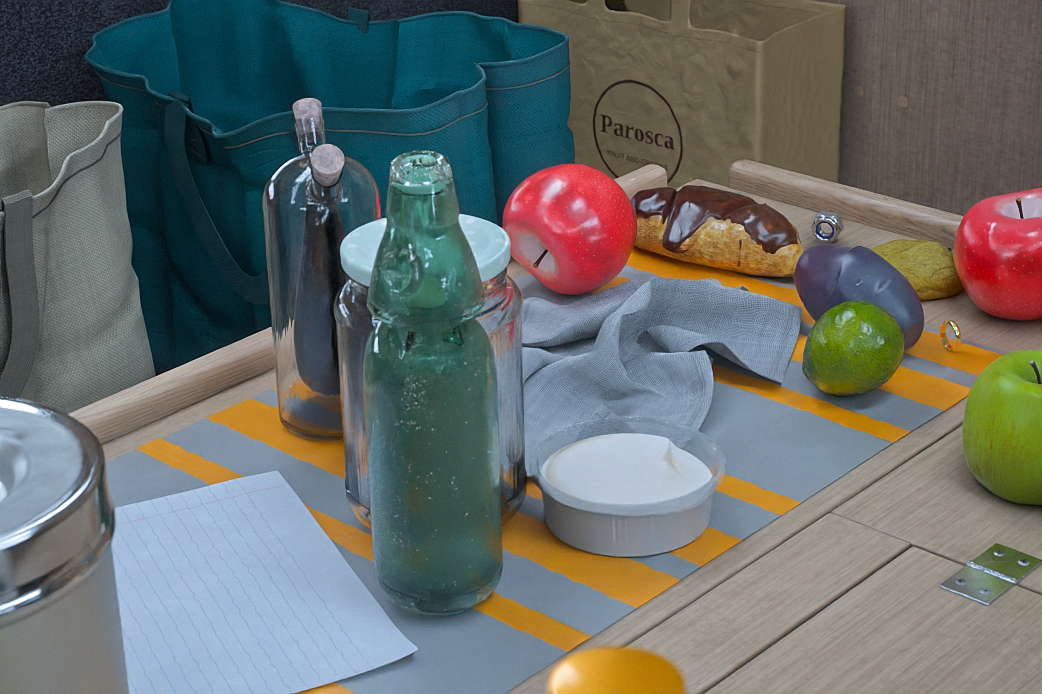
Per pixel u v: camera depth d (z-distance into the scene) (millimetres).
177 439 1215
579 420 1220
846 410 1227
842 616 1031
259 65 1891
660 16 2154
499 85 1602
